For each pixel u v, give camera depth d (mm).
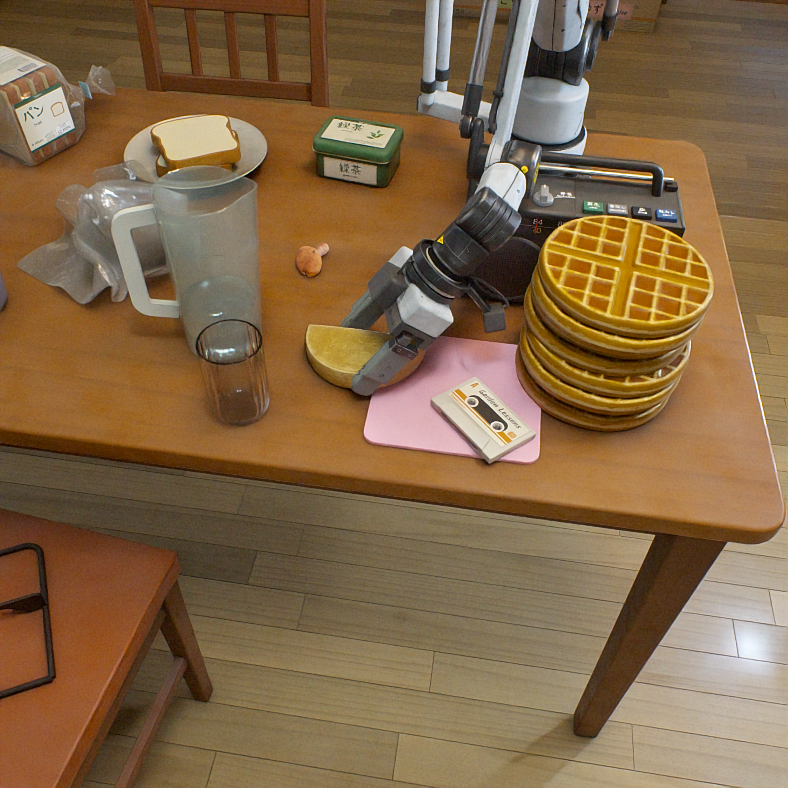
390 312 799
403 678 1357
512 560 1522
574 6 865
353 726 1300
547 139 1023
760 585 1497
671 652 1401
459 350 906
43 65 1108
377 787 1237
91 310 945
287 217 1086
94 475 1637
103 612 967
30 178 1137
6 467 1645
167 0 1512
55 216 1075
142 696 1326
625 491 780
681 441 826
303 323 938
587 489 781
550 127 1011
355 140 1113
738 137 2663
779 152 2601
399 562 1513
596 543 1552
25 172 1147
